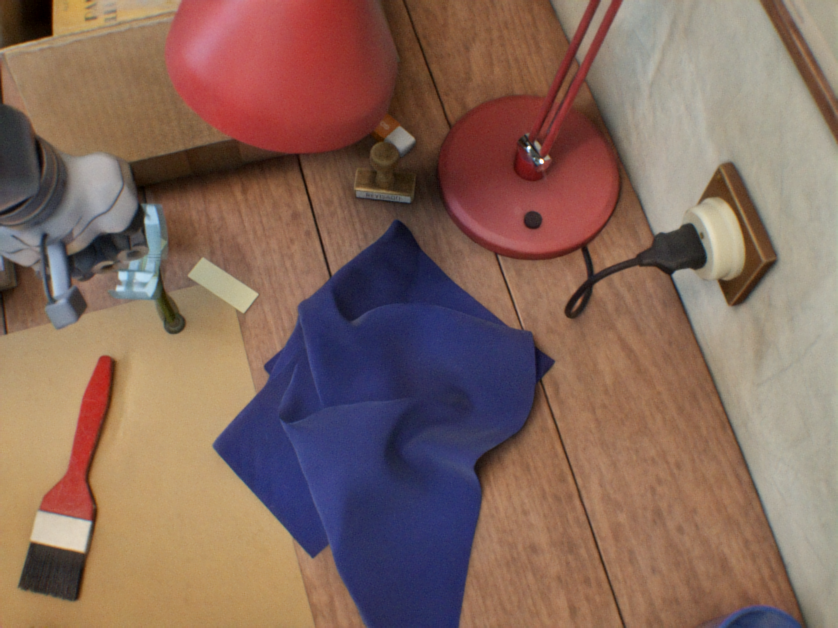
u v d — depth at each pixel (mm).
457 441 824
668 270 745
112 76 759
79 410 848
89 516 810
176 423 854
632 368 881
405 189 925
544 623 792
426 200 945
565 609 796
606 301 906
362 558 797
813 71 573
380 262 881
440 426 853
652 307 904
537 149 902
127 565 805
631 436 856
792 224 677
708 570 809
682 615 794
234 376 872
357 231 931
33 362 874
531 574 808
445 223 935
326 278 912
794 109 635
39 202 587
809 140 626
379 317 849
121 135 805
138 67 759
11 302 898
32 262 656
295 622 789
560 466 845
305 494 828
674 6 767
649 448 852
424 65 1007
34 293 902
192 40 539
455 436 836
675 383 875
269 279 911
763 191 707
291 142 550
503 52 1015
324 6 517
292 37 520
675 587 804
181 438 849
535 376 849
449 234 931
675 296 909
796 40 582
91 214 630
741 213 720
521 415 839
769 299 739
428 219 937
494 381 852
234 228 931
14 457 839
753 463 837
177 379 870
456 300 901
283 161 960
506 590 802
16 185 553
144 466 839
